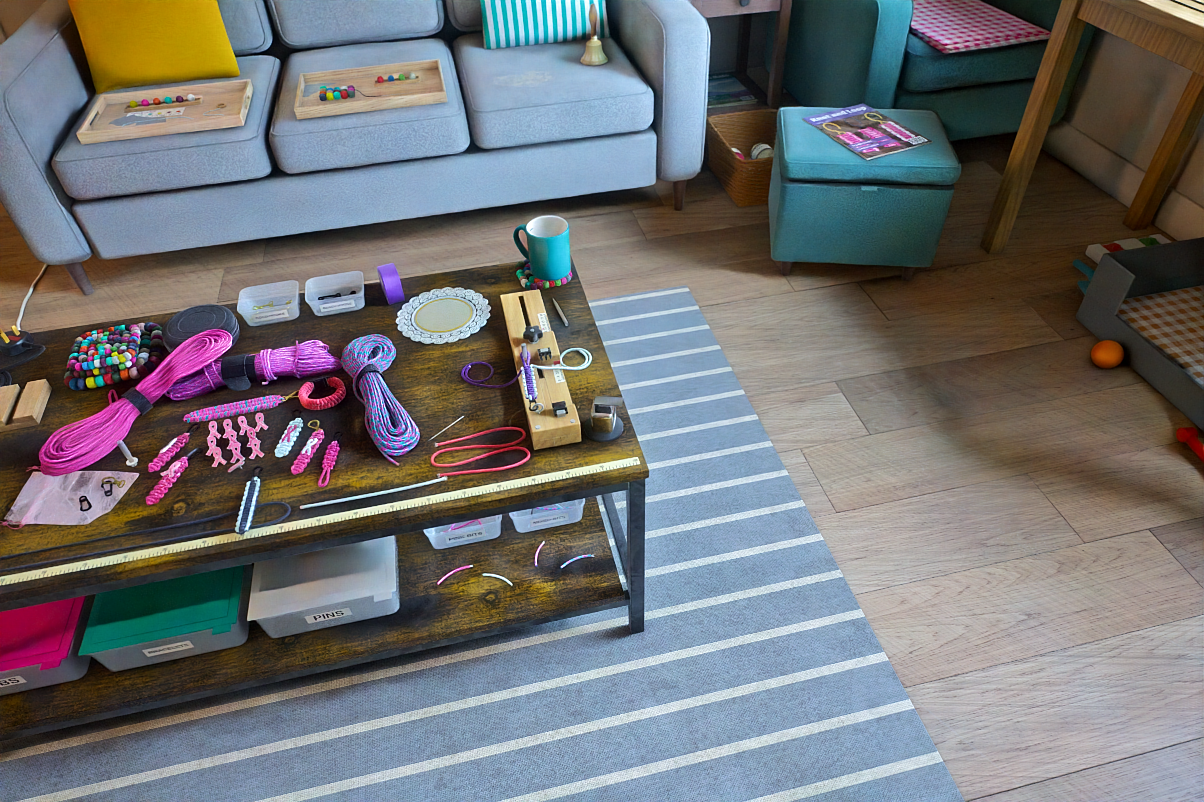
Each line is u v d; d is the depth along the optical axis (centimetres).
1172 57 166.5
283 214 223.5
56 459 118.5
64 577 102.5
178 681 124.7
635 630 142.4
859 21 234.0
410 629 130.4
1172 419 181.0
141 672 126.0
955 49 232.0
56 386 131.0
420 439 119.4
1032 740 127.9
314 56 245.7
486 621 131.1
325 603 125.3
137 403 122.6
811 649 140.5
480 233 250.6
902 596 148.5
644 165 238.9
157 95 221.3
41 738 132.3
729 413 185.9
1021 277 224.4
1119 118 250.4
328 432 121.1
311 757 128.7
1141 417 181.7
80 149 201.4
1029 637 141.5
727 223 250.9
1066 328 206.7
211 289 231.4
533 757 127.7
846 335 207.0
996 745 127.5
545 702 134.6
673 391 192.1
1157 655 138.2
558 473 113.5
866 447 177.1
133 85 228.2
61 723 122.5
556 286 148.6
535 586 135.9
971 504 164.3
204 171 207.8
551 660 140.3
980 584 149.9
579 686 136.5
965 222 247.3
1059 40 193.5
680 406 188.1
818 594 148.8
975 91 251.1
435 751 128.9
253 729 132.5
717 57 312.5
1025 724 129.9
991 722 130.3
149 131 203.5
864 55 235.9
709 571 153.3
